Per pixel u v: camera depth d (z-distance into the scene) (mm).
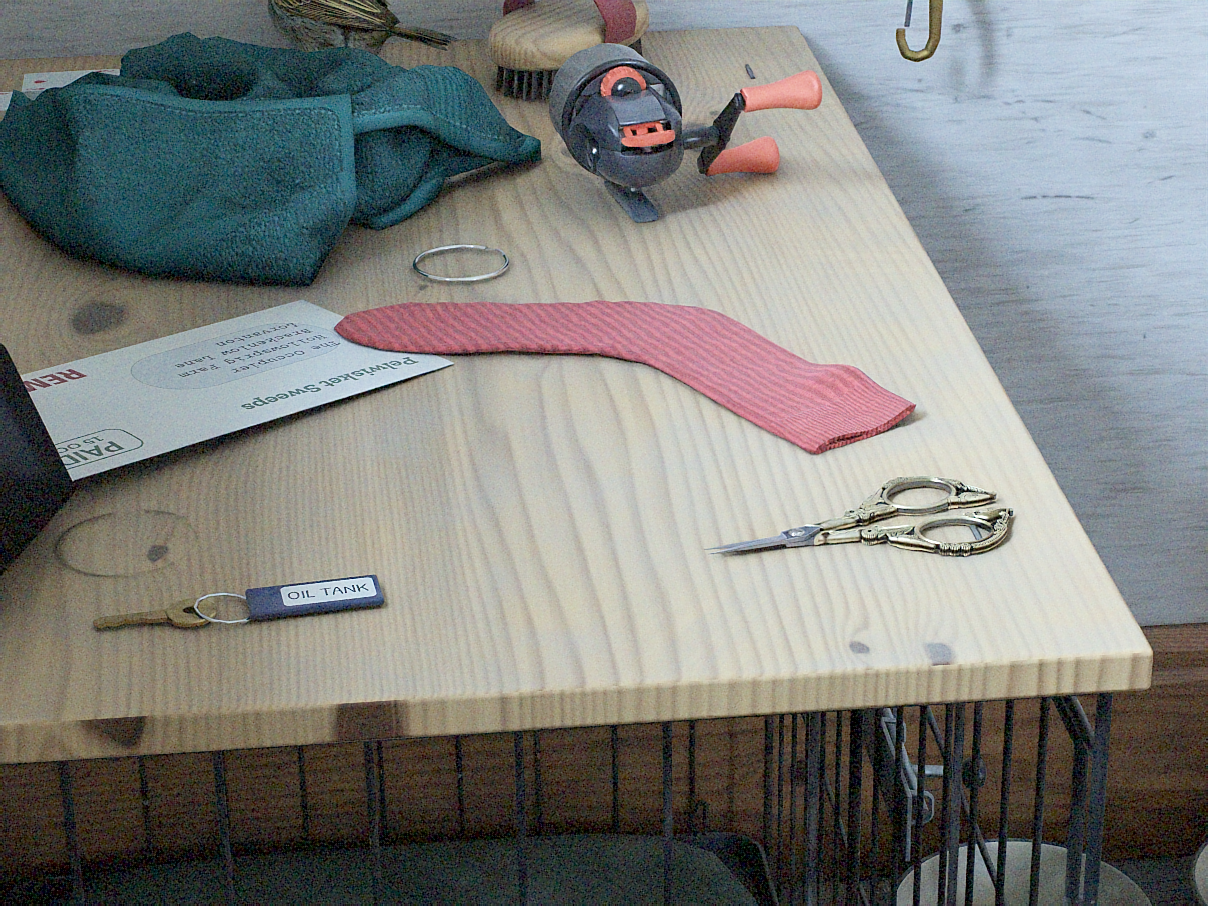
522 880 1020
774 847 1962
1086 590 1035
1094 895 1048
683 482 1124
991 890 1900
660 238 1377
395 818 1920
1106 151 1784
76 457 1125
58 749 965
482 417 1185
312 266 1317
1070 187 1792
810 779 1015
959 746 1015
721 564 1058
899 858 1977
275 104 1373
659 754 1920
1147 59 1760
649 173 1371
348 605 1025
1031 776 1959
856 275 1328
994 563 1056
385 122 1377
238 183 1356
